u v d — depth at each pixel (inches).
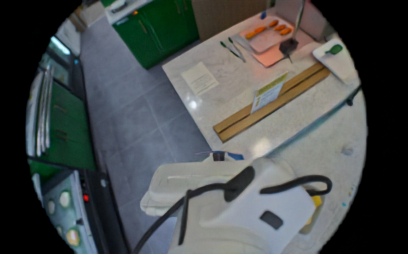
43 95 50.56
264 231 3.99
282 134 17.69
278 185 3.70
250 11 40.51
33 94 50.10
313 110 17.77
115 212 59.50
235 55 33.21
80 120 71.91
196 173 8.31
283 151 24.19
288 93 18.10
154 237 52.84
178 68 35.99
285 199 3.91
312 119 17.42
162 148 65.17
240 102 20.44
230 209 3.91
